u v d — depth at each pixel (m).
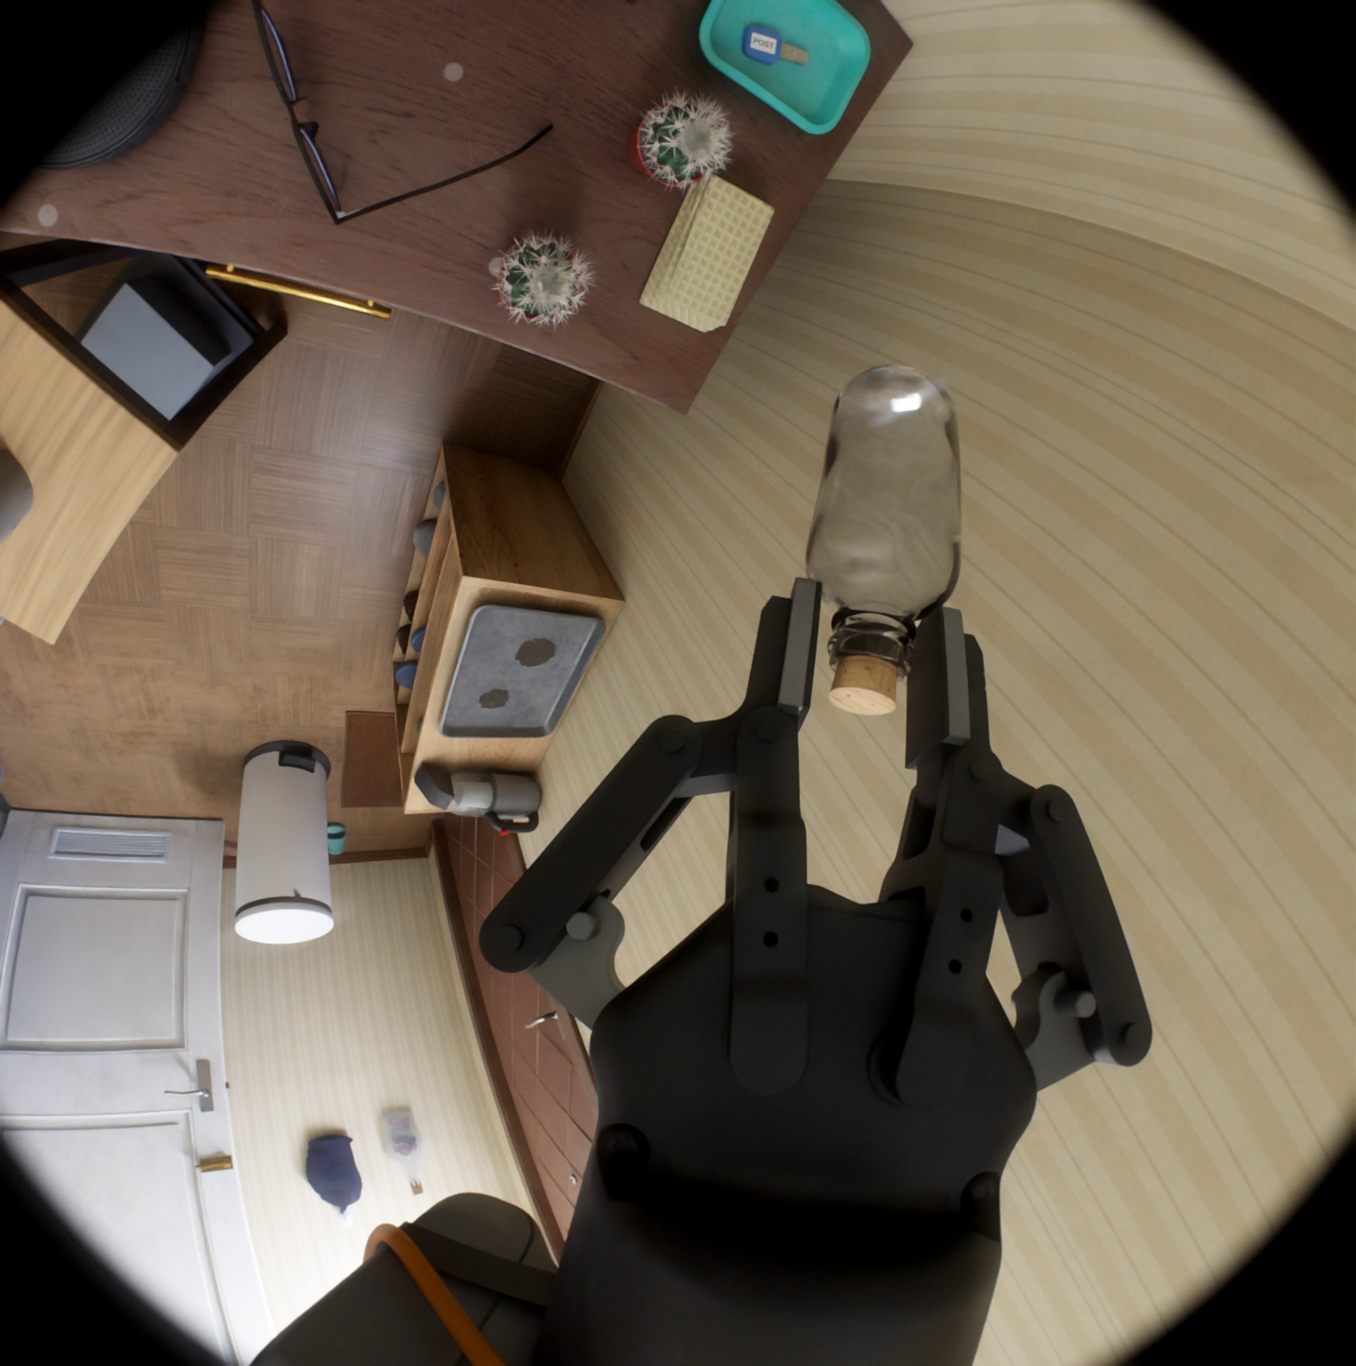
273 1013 1.435
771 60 0.220
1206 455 0.266
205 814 1.507
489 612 0.798
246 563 1.018
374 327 0.812
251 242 0.203
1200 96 0.118
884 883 0.107
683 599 0.783
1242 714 0.250
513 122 0.217
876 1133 0.062
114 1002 0.927
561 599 0.848
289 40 0.128
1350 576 0.187
